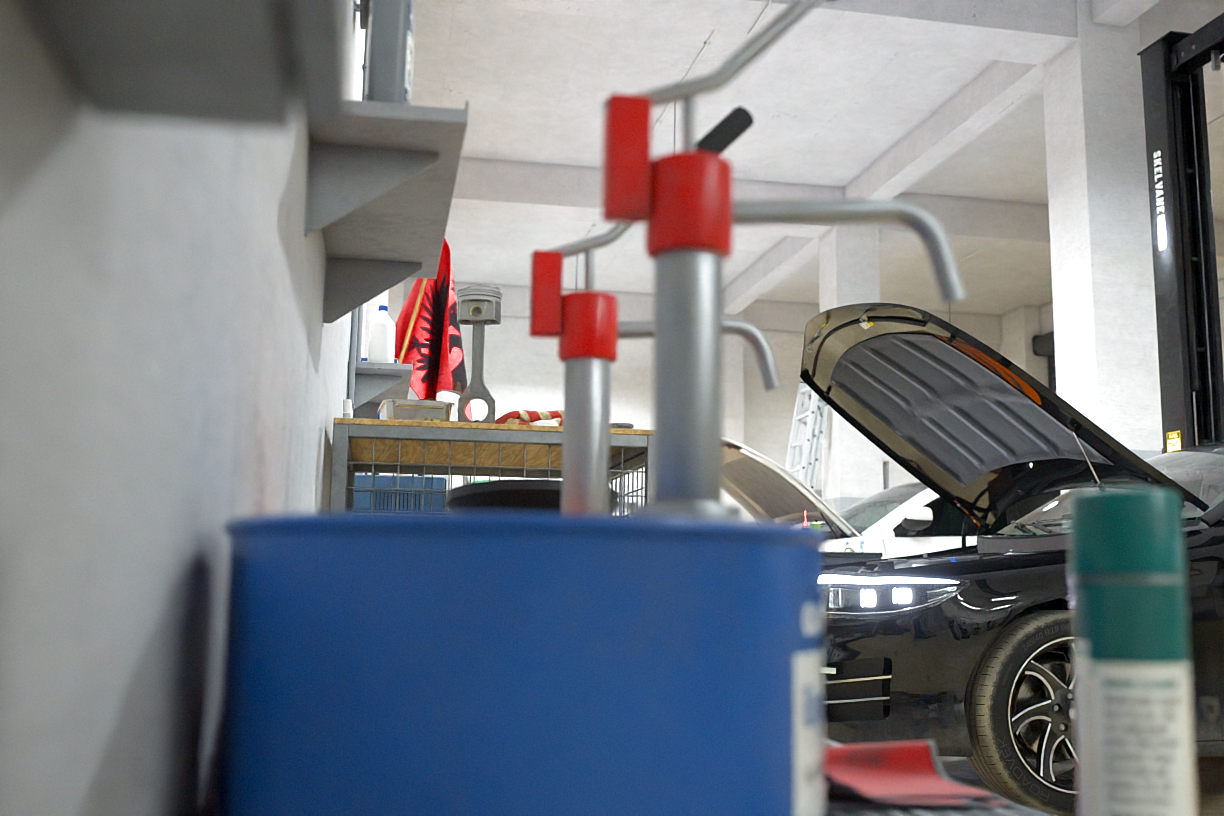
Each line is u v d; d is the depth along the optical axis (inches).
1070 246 313.55
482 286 99.36
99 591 18.78
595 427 48.85
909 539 355.48
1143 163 311.21
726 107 405.74
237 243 34.34
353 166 62.62
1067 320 313.66
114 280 18.96
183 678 27.58
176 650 26.45
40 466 15.21
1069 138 315.78
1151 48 283.98
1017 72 352.18
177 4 13.39
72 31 14.06
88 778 18.43
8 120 13.30
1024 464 197.26
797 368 679.62
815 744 28.55
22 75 13.73
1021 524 210.44
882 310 179.59
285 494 56.20
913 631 155.35
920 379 194.54
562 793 23.85
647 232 33.79
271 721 25.84
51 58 14.86
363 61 156.55
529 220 535.32
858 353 198.72
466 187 455.16
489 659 24.12
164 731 25.24
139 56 14.74
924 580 157.46
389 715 24.32
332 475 93.69
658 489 32.63
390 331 151.70
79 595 17.50
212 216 29.23
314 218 61.85
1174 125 281.36
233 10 13.53
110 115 16.64
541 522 24.42
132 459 20.94
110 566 19.50
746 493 406.35
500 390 645.69
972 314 701.27
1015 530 215.95
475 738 23.92
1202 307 278.82
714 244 33.08
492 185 457.21
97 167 17.51
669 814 24.49
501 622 24.24
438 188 69.42
